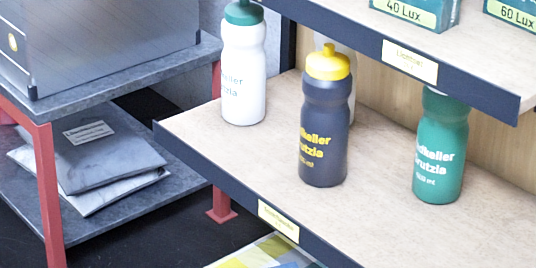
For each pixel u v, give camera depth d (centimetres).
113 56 176.8
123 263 191.7
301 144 131.9
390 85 149.1
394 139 145.0
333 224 124.8
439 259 117.4
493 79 101.0
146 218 206.4
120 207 193.8
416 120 146.3
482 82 99.4
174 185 201.5
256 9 142.9
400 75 146.6
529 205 127.8
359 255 118.5
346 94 127.1
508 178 133.5
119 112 230.9
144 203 195.2
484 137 135.4
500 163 134.1
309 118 128.8
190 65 184.4
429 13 111.9
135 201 195.9
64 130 202.1
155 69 180.1
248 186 132.1
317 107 127.7
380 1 117.4
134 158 194.8
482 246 119.6
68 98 169.4
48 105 166.9
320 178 131.7
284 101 156.5
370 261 117.4
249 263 170.8
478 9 118.8
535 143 127.8
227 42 143.7
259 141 144.8
